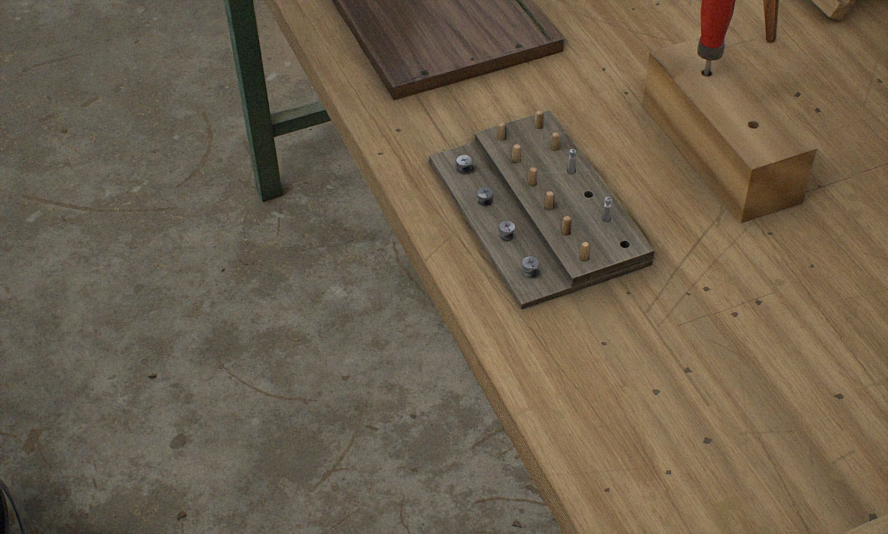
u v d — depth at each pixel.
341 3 1.454
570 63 1.400
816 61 1.394
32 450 2.004
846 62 1.392
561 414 1.077
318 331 2.159
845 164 1.281
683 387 1.094
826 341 1.126
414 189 1.268
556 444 1.057
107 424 2.035
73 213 2.365
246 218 2.348
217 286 2.234
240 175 2.427
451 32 1.413
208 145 2.487
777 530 0.997
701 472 1.035
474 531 1.889
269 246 2.298
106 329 2.171
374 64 1.392
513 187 1.239
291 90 2.598
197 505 1.929
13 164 2.461
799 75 1.378
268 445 2.002
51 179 2.429
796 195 1.233
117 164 2.455
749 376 1.101
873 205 1.241
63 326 2.177
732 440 1.056
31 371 2.112
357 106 1.357
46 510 1.928
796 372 1.103
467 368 2.099
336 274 2.248
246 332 2.161
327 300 2.206
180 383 2.089
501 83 1.379
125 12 2.791
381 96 1.368
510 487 1.940
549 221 1.206
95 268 2.269
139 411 2.051
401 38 1.407
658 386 1.096
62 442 2.013
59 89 2.614
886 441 1.052
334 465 1.974
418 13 1.438
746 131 1.213
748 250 1.203
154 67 2.657
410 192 1.265
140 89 2.609
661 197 1.254
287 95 2.587
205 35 2.729
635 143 1.309
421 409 2.044
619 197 1.255
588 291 1.171
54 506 1.933
